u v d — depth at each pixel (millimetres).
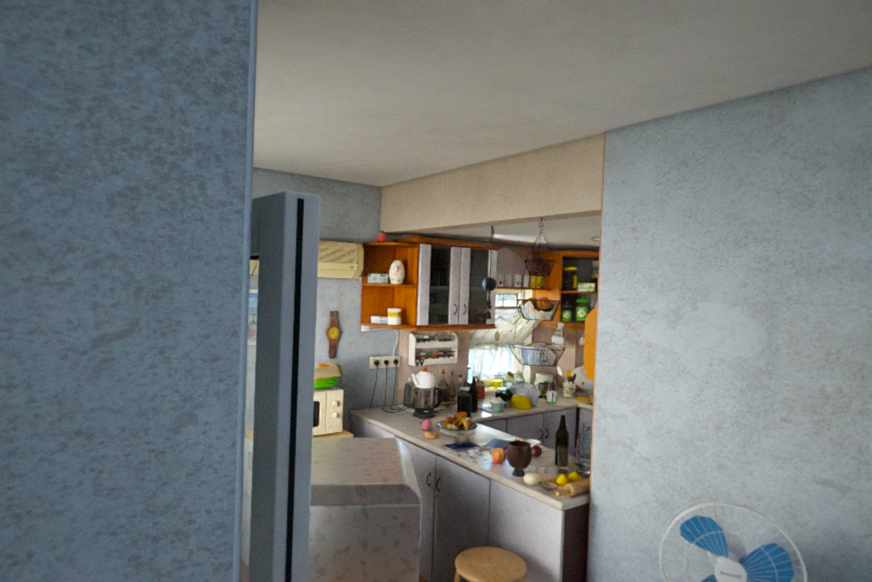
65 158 574
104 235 597
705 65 1751
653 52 1670
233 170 674
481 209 3233
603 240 2510
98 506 601
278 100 2246
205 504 667
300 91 2129
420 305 4020
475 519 2925
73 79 576
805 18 1434
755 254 1979
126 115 605
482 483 2886
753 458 1969
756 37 1549
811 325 1832
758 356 1963
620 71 1824
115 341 606
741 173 2025
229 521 684
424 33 1599
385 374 4249
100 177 593
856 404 1727
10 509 557
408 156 3152
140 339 620
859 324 1725
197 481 660
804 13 1409
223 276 671
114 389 607
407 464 2776
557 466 2960
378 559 2407
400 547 2418
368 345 4155
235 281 679
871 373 1698
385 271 4207
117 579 614
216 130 661
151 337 627
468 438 3233
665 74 1835
